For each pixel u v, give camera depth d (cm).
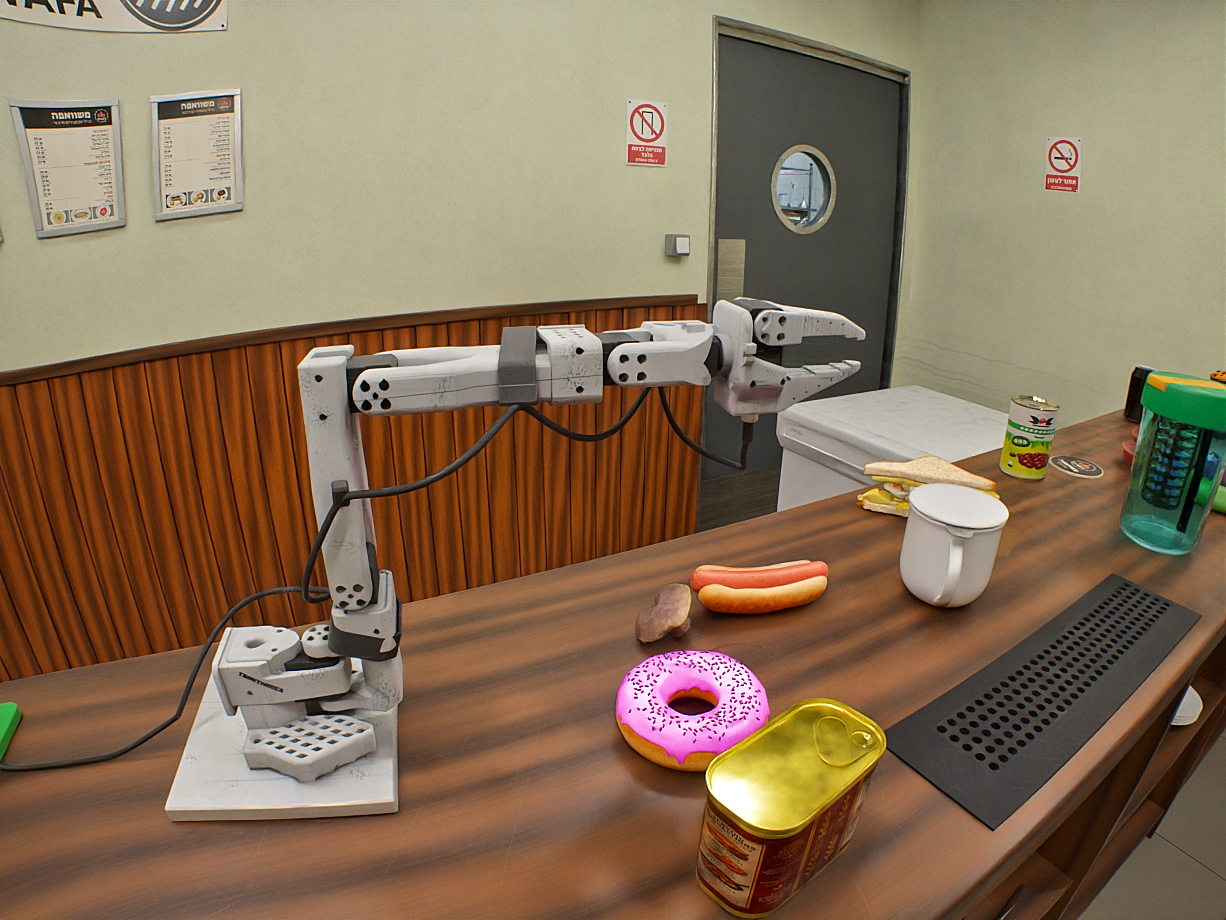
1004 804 34.5
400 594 204.8
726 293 233.5
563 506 223.8
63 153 122.6
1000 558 65.8
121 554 158.4
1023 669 46.1
